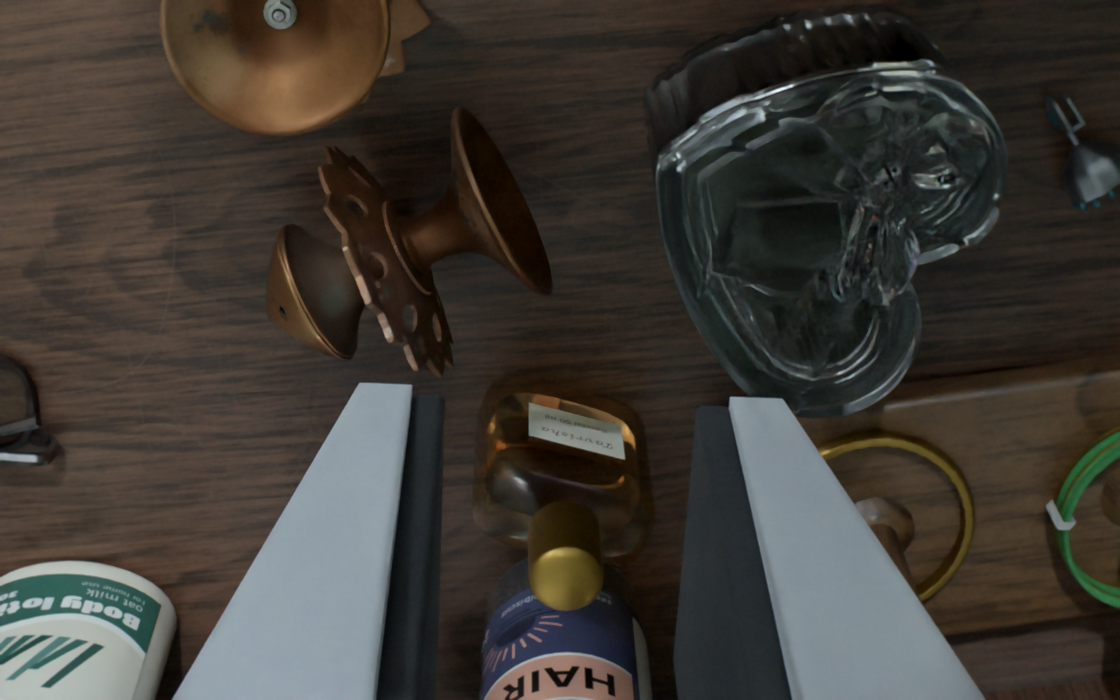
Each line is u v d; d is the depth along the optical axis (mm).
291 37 493
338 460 103
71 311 598
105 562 634
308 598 89
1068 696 634
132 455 618
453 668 646
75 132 575
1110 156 550
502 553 627
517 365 601
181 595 638
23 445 614
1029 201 575
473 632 640
